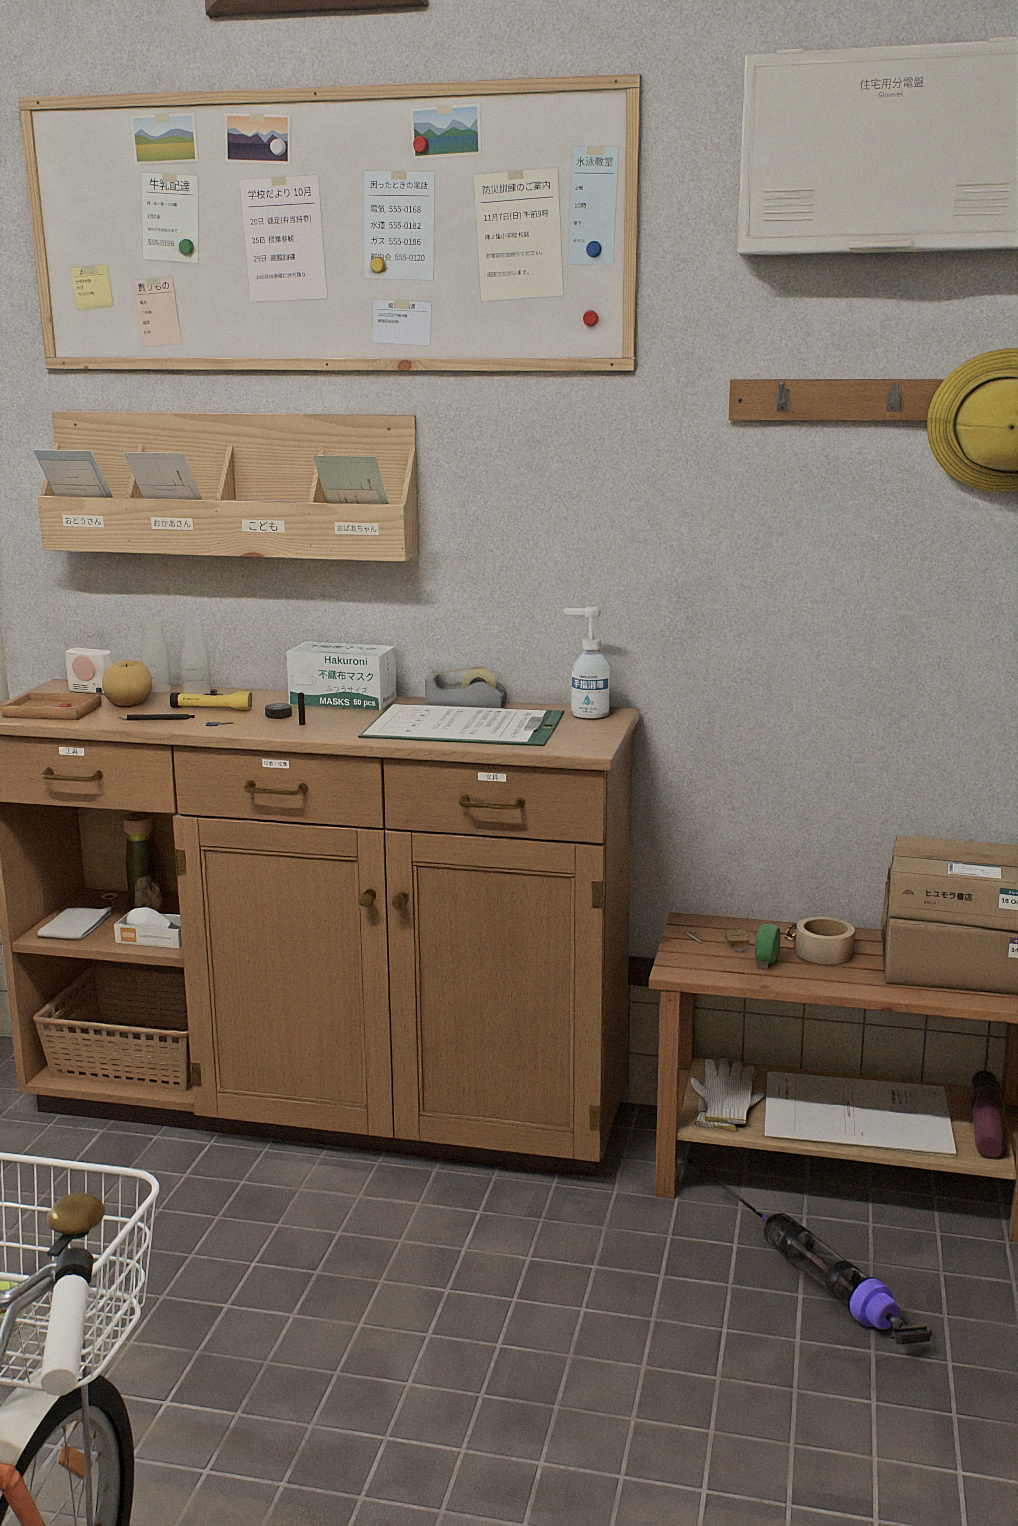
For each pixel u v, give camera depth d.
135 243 2.822
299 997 2.832
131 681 2.856
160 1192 2.816
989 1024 2.885
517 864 2.646
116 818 3.176
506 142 2.622
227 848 2.771
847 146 2.420
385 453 2.826
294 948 2.804
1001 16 2.409
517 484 2.796
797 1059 2.995
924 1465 2.152
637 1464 2.152
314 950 2.796
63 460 2.841
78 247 2.849
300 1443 2.199
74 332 2.899
